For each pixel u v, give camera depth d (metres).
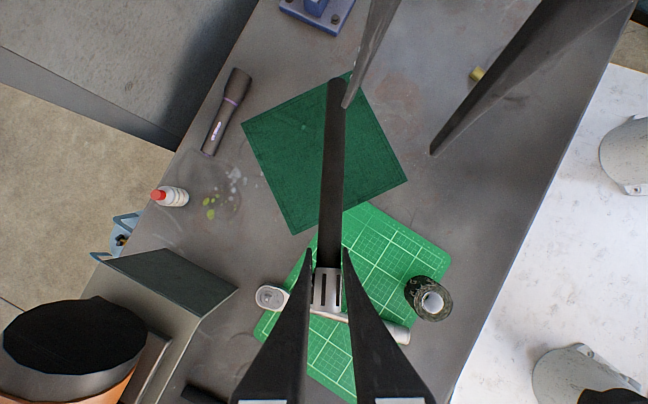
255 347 0.431
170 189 0.406
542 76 0.446
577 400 0.467
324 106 0.452
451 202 0.437
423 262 0.429
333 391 0.420
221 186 0.450
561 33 0.095
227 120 0.438
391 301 0.426
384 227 0.434
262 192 0.448
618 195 0.569
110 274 0.316
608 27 0.448
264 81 0.460
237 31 0.565
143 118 0.447
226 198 0.449
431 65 0.453
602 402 0.433
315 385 0.424
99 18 0.318
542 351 0.553
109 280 0.316
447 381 0.419
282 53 0.463
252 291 0.437
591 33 0.448
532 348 0.554
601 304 0.555
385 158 0.443
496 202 0.435
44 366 0.190
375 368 0.100
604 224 0.566
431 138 0.445
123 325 0.261
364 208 0.437
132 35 0.364
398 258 0.430
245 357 0.431
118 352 0.230
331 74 0.458
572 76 0.445
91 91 0.349
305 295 0.140
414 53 0.455
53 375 0.188
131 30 0.360
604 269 0.560
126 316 0.274
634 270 0.558
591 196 0.571
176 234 0.447
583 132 0.580
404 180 0.440
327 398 0.423
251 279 0.439
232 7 0.517
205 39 0.492
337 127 0.214
